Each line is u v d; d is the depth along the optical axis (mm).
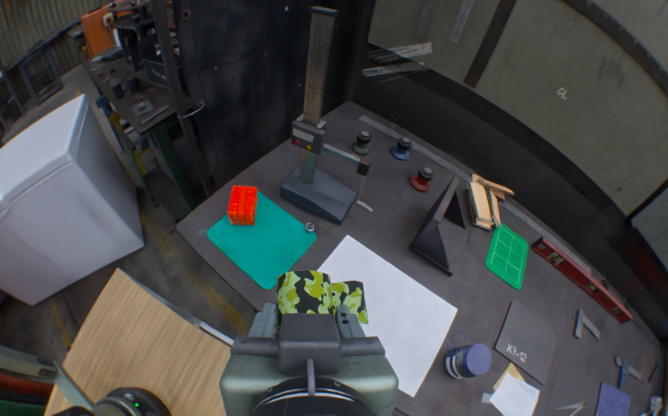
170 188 1278
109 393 289
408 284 506
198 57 520
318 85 369
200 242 490
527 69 470
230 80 644
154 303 463
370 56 768
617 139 386
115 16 675
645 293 498
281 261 494
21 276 657
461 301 498
